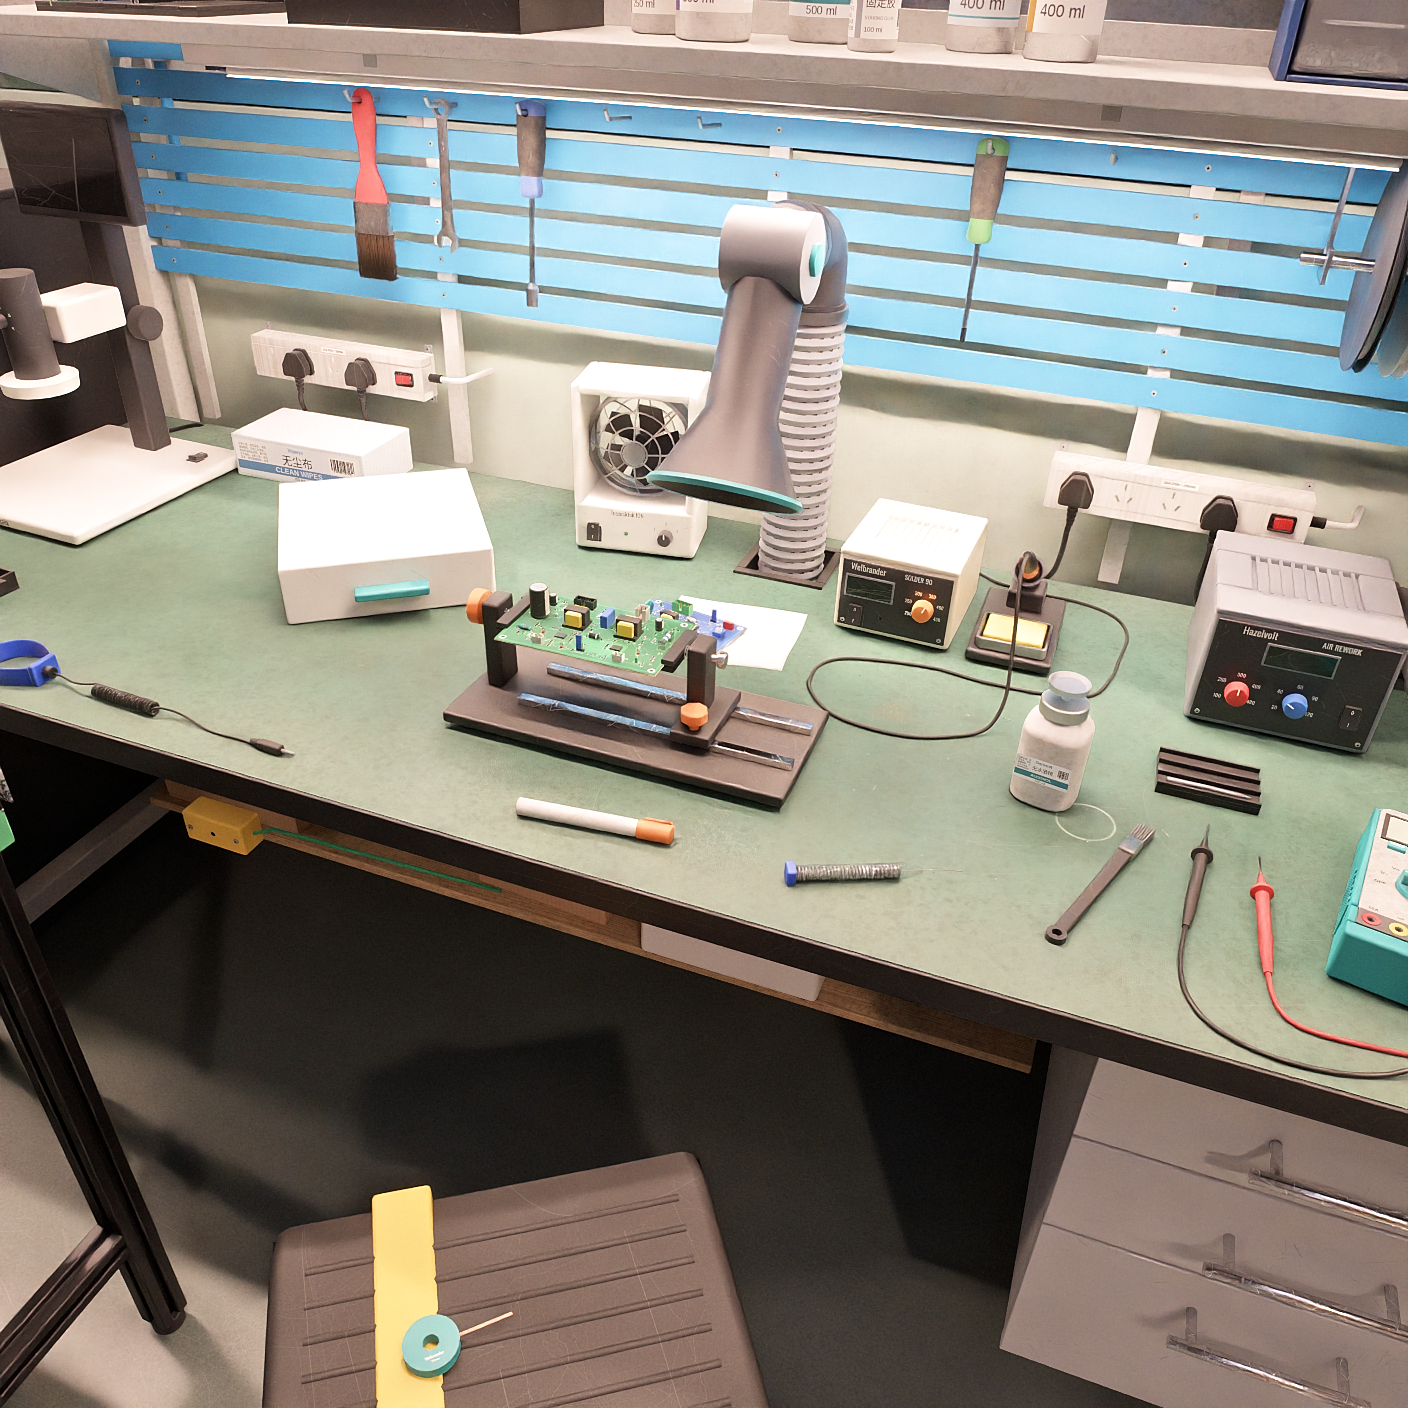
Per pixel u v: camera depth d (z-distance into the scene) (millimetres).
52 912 1891
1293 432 1281
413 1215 933
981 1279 1444
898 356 1342
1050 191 1196
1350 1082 778
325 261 1618
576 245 1414
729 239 1051
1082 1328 1104
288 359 1594
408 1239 915
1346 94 854
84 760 1885
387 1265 896
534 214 1367
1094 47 995
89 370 1724
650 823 963
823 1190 1544
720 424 1060
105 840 1821
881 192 1256
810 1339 1375
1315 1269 953
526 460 1668
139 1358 1328
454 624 1263
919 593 1214
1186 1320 1024
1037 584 1285
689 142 1357
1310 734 1105
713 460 1045
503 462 1684
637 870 938
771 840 974
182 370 1754
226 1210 1490
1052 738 980
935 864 955
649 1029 1766
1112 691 1189
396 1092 1654
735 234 1050
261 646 1212
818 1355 1359
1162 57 1084
